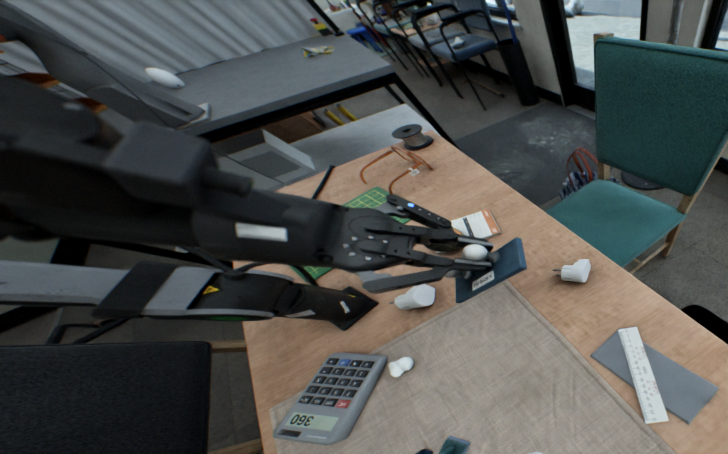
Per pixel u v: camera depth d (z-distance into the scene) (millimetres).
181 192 102
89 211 118
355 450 296
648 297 361
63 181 98
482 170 567
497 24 1896
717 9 973
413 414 310
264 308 287
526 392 310
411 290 372
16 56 1134
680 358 314
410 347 357
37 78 1071
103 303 217
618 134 661
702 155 560
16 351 410
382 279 191
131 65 1285
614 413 289
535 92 2108
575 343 337
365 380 324
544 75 1981
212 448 978
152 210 127
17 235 114
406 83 2759
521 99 2134
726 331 814
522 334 350
